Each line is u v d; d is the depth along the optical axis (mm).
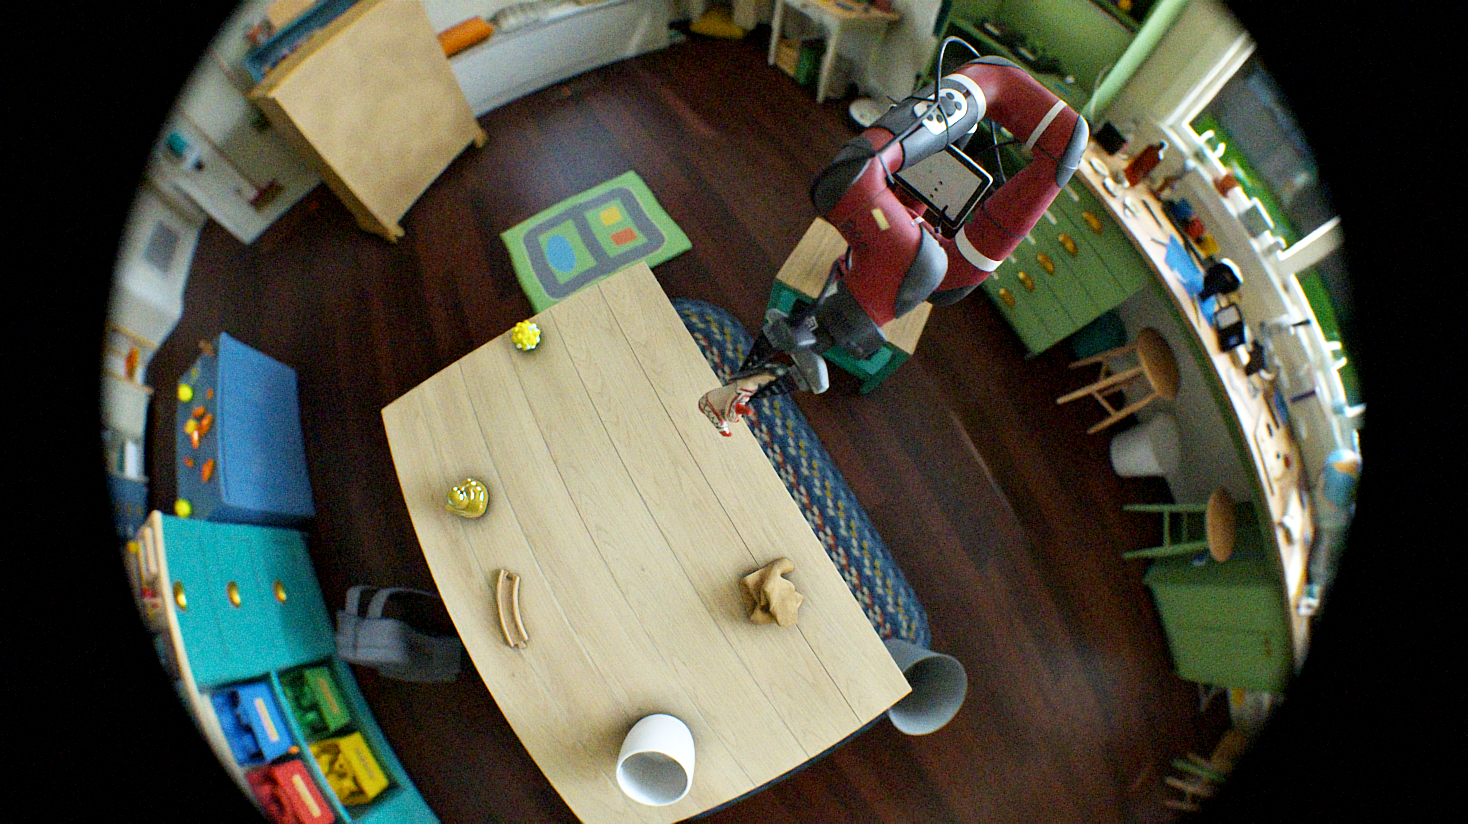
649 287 960
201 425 756
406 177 1485
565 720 654
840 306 485
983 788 1007
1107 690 1119
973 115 446
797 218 1733
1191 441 1265
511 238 1627
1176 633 1066
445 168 1789
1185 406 1257
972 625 1239
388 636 782
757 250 1664
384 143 1266
